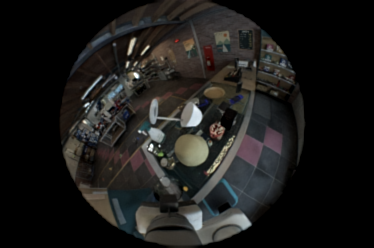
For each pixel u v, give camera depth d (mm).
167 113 2369
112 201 345
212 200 590
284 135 666
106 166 1906
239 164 914
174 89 3346
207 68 2582
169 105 2616
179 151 387
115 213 241
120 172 1554
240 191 645
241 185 698
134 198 639
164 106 2699
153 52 3590
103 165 2010
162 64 3945
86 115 3951
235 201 468
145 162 1549
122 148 2172
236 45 1143
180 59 3048
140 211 54
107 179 1487
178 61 3243
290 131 590
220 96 681
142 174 1367
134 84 4259
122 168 1626
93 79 1633
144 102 3797
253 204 398
